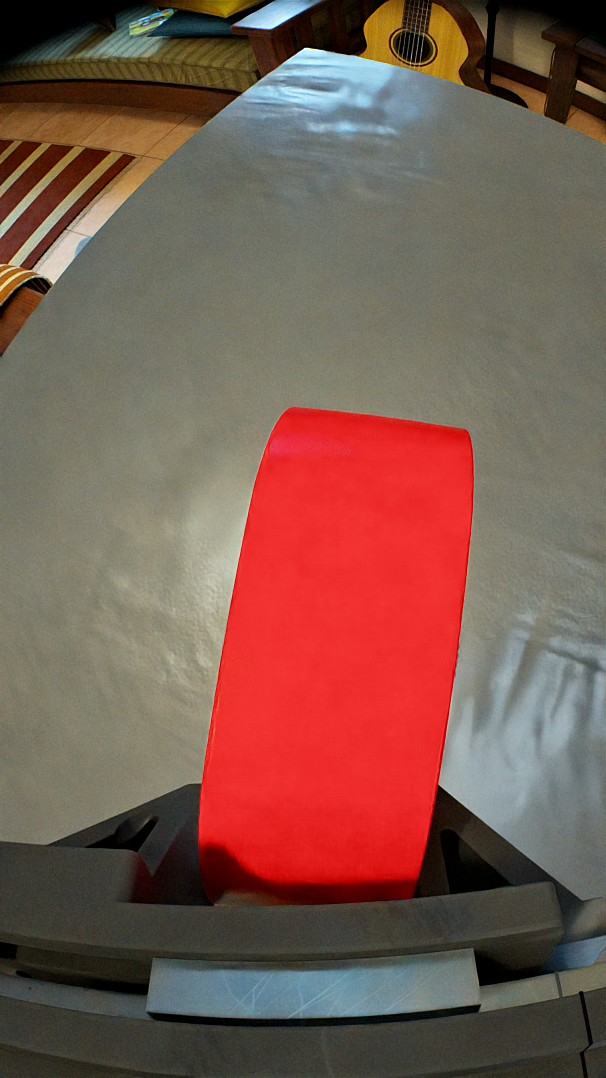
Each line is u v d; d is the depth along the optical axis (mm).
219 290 458
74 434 473
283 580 98
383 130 441
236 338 456
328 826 94
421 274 437
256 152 456
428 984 62
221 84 988
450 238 434
